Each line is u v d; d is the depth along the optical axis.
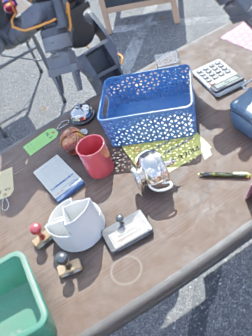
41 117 2.709
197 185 1.033
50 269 0.988
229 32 1.451
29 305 0.928
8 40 1.329
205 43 1.446
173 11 2.980
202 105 1.227
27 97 2.930
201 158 1.089
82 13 1.381
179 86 1.319
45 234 1.042
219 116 1.175
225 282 1.599
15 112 2.845
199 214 0.974
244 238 0.912
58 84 1.261
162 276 0.892
